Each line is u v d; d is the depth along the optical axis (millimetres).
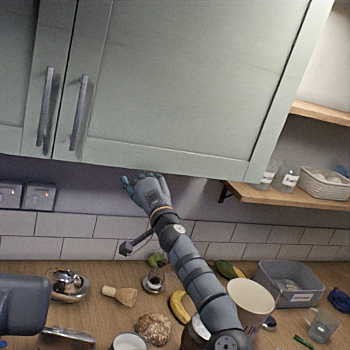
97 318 1130
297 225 1719
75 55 753
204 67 874
